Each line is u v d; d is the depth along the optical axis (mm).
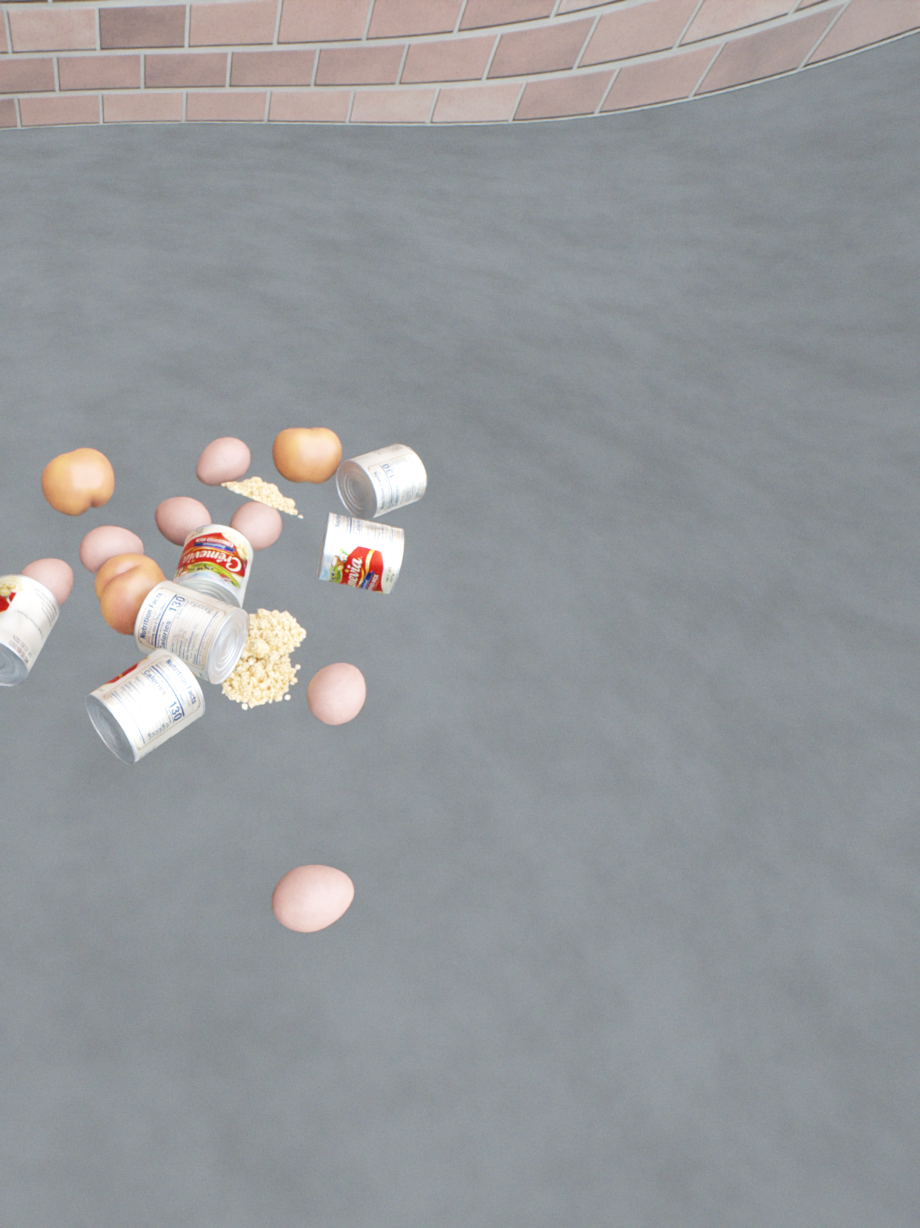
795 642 895
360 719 839
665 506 1010
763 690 859
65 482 916
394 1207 624
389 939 733
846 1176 609
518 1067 673
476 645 883
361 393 1103
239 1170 646
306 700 851
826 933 713
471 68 1604
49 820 794
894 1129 626
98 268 1297
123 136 1662
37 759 824
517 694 853
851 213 1399
